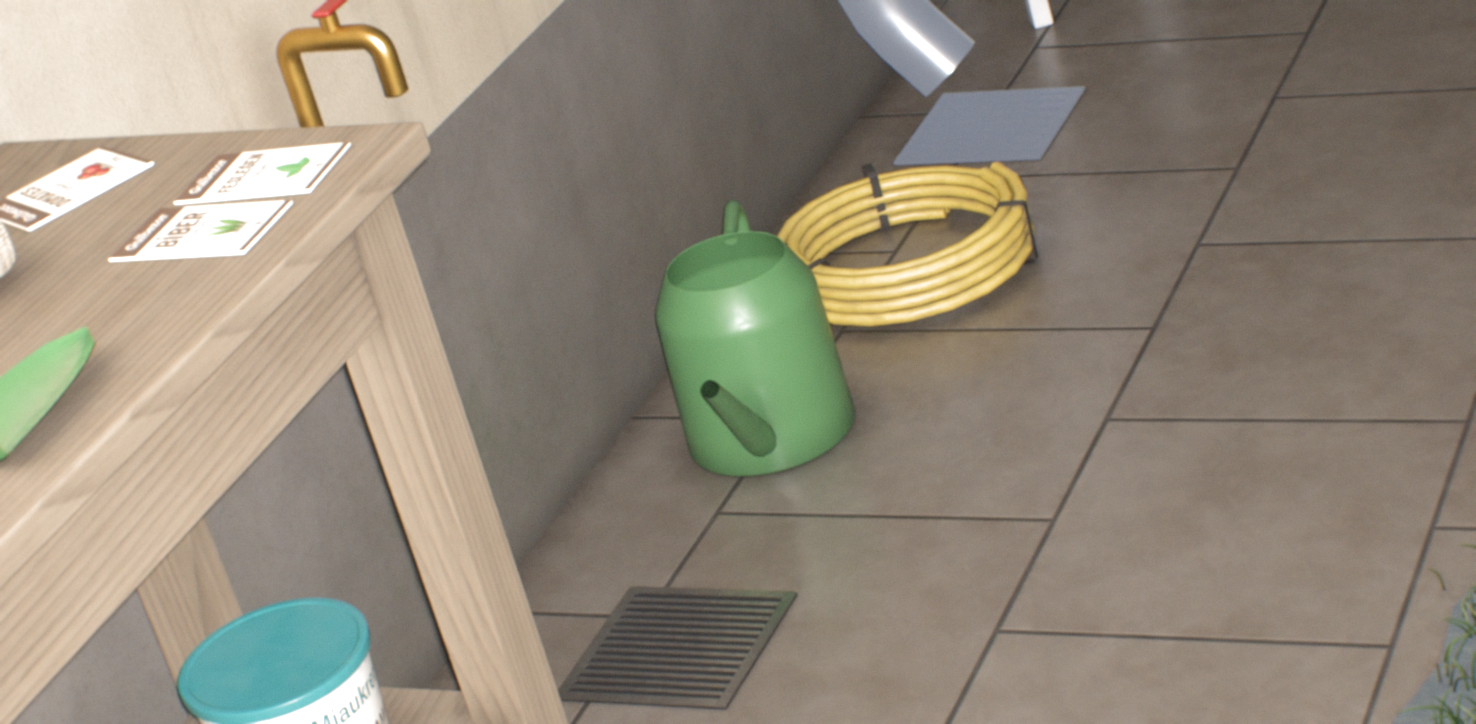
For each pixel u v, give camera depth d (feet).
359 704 7.982
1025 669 9.338
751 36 12.426
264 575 9.231
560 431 10.936
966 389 11.004
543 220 10.827
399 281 7.485
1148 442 10.363
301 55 9.425
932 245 12.123
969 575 9.890
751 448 10.613
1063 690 9.190
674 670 9.801
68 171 7.656
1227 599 9.409
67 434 6.306
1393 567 9.345
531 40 10.753
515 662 8.003
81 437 6.276
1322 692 8.866
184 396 6.511
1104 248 11.734
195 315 6.691
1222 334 10.906
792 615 9.935
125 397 6.399
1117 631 9.400
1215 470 10.097
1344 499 9.751
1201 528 9.804
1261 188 11.865
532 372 10.750
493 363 10.500
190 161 7.544
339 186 7.158
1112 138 12.608
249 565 9.159
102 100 8.515
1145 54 13.296
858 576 10.050
